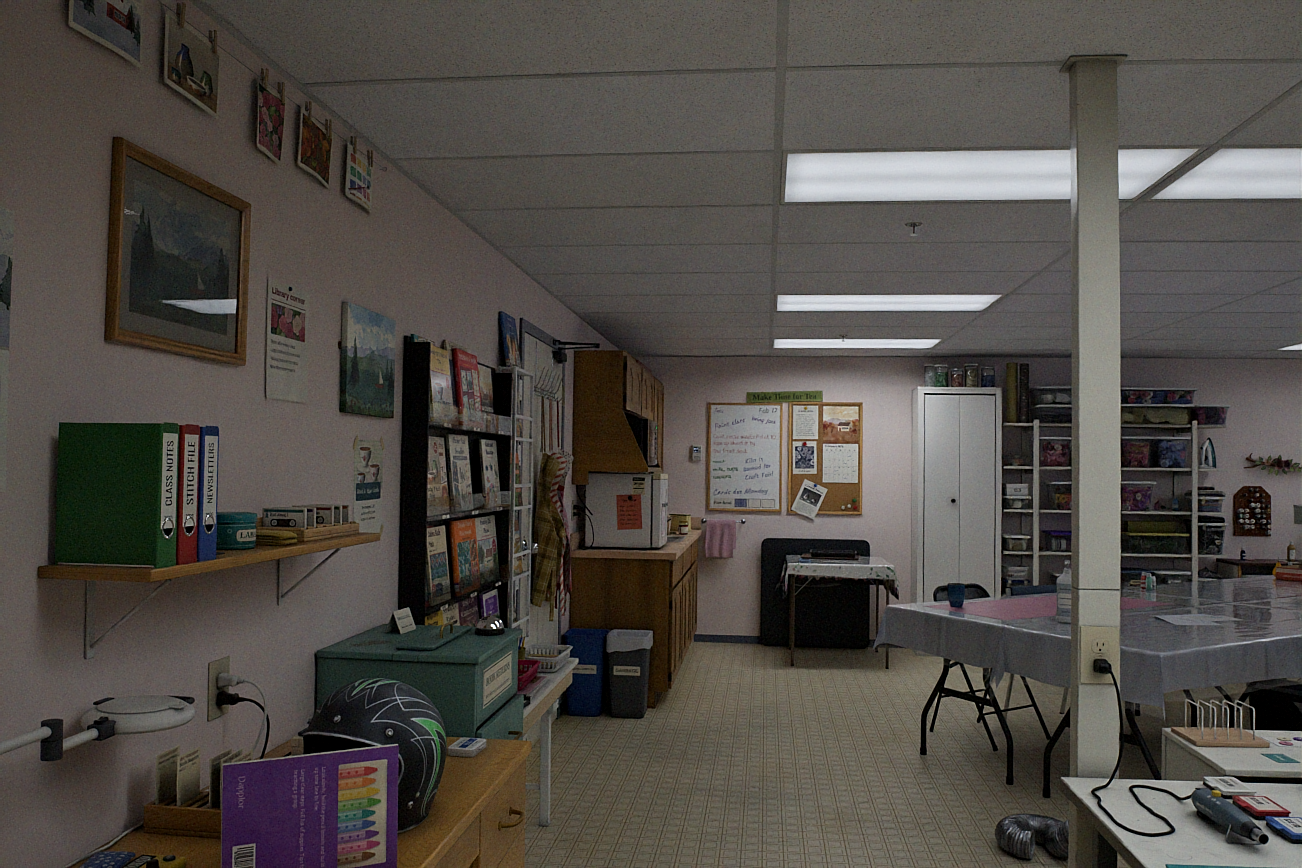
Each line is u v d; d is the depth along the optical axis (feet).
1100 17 6.631
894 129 8.951
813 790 14.610
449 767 7.360
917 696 20.817
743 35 7.049
